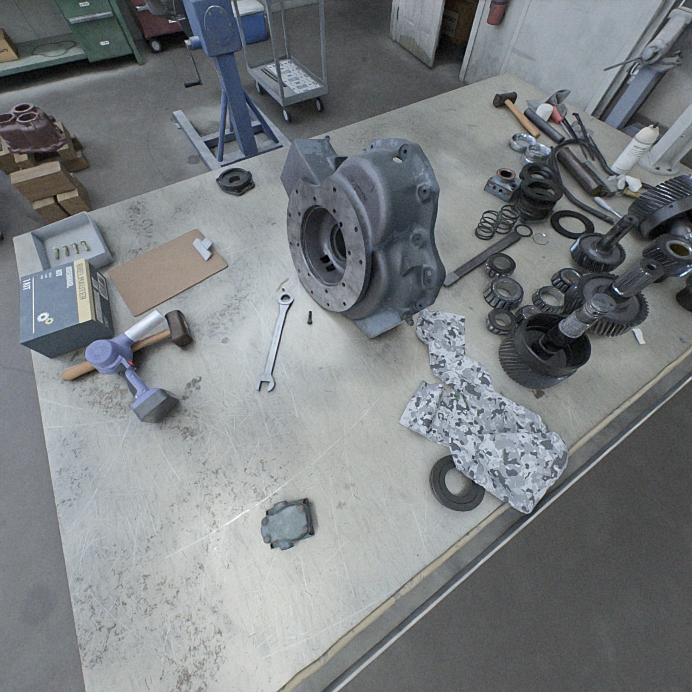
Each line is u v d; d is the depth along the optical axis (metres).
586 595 1.252
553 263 1.010
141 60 3.431
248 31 3.640
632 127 2.088
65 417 0.762
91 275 0.887
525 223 1.096
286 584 0.608
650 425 1.580
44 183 2.109
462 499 0.656
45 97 3.112
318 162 0.782
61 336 0.794
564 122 1.396
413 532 0.651
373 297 0.765
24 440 1.526
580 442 0.733
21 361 1.729
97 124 2.882
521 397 0.793
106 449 0.726
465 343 0.867
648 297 0.947
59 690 1.114
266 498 0.680
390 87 3.253
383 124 1.402
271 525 0.605
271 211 1.121
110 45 3.234
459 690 1.120
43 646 1.169
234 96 2.149
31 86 3.217
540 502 0.715
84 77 3.318
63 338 0.802
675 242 0.918
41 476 1.449
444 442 0.735
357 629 0.571
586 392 0.800
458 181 1.210
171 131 2.834
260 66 3.027
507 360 0.800
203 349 0.853
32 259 1.005
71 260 1.000
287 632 0.574
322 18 2.401
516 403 0.769
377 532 0.650
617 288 0.779
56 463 0.711
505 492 0.661
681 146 1.205
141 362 0.833
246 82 3.286
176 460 0.716
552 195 1.068
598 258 0.935
